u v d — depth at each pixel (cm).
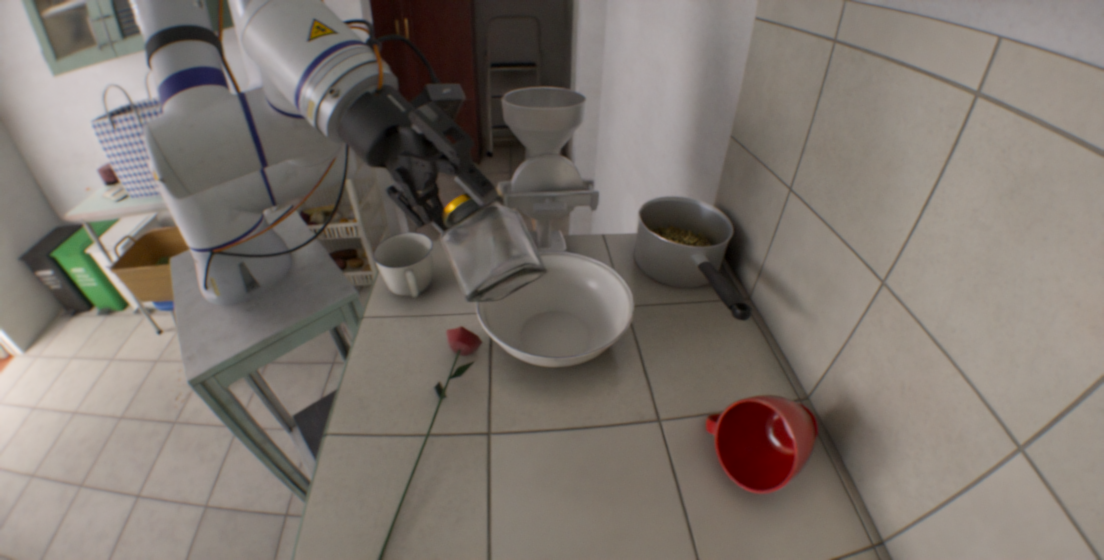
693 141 85.1
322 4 35.8
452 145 34.0
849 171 40.4
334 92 33.6
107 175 128.9
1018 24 19.8
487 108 306.9
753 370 53.1
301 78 33.7
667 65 95.4
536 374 52.5
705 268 57.7
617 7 136.0
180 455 120.6
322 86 33.7
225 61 42.6
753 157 60.6
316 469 40.5
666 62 95.8
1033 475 19.8
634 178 132.9
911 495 31.1
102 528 93.4
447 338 52.8
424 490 39.8
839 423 42.8
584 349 55.4
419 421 46.3
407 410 47.4
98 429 121.6
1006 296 23.2
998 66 21.6
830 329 45.0
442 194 276.4
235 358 58.0
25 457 104.1
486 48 283.4
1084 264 17.2
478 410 48.0
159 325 170.8
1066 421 18.0
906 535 30.9
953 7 24.8
